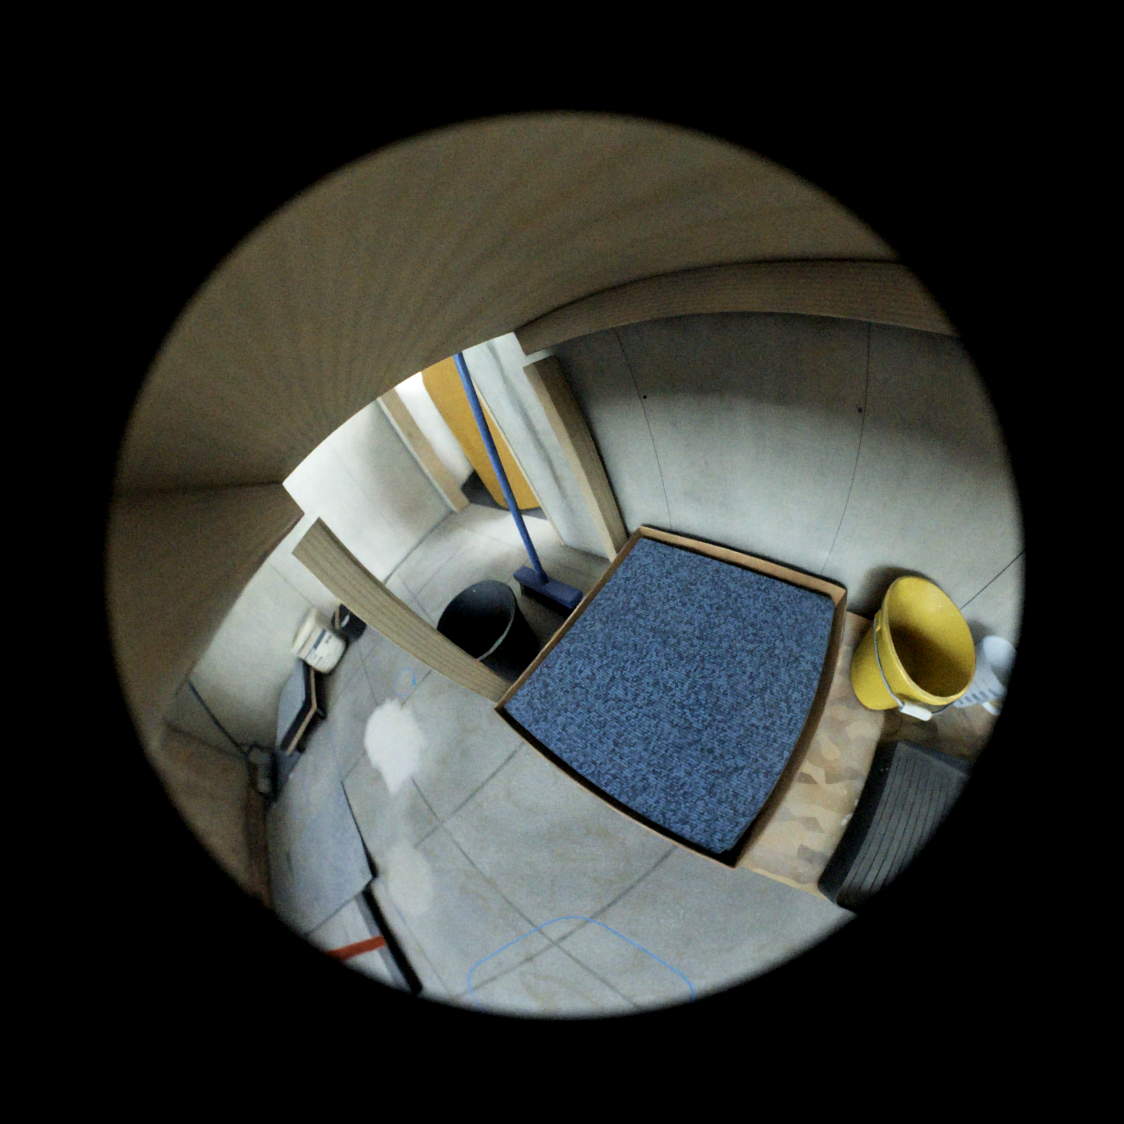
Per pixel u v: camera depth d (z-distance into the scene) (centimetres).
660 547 62.2
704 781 27.1
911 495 14.4
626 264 12.6
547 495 91.3
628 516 73.2
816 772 20.5
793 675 31.1
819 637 32.0
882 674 15.9
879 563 25.2
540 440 70.7
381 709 87.1
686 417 39.9
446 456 196.5
